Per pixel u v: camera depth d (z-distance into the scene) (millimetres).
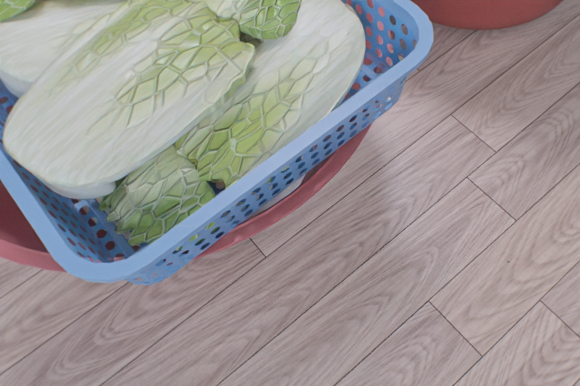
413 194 710
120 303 651
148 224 459
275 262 671
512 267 658
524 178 717
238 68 443
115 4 519
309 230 690
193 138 464
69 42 484
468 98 783
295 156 410
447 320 629
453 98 784
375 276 658
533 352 609
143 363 616
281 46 469
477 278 652
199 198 457
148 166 468
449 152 740
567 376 595
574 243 670
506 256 665
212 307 645
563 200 699
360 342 620
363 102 430
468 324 626
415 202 705
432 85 797
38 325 642
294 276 661
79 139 400
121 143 403
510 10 768
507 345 613
